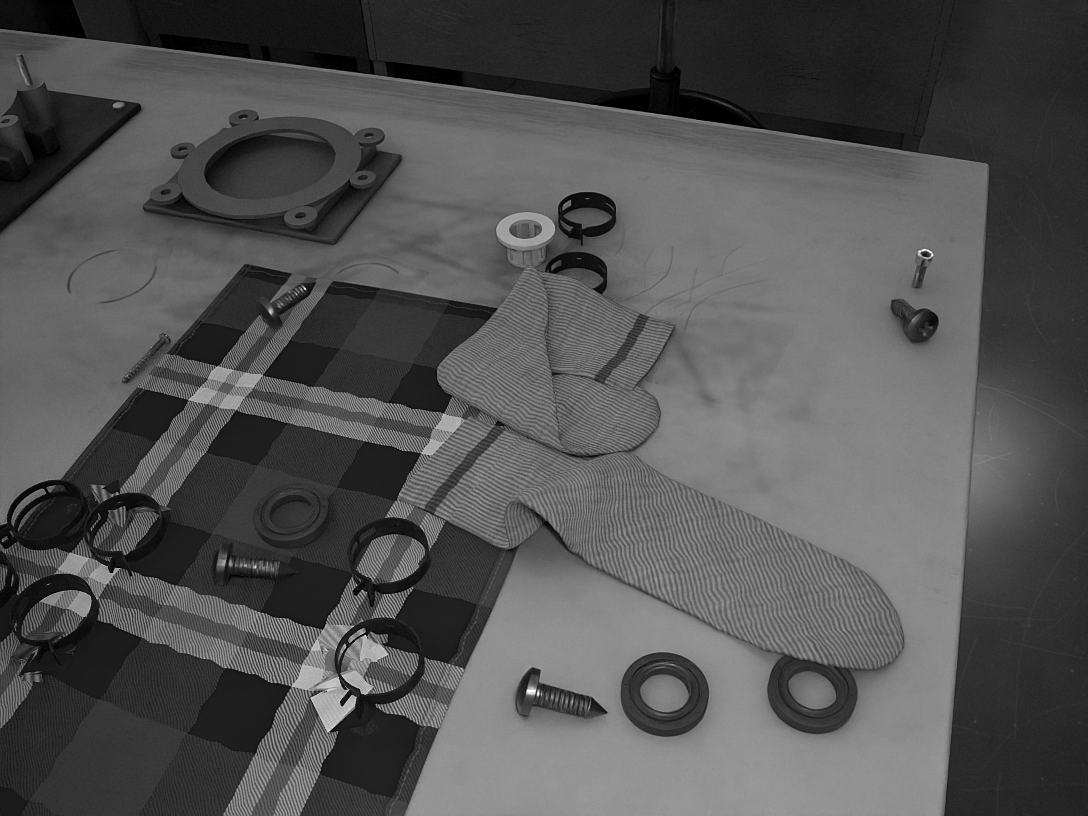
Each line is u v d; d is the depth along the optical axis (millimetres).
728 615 479
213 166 761
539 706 454
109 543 522
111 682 466
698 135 780
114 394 601
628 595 493
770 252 677
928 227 692
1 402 599
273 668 470
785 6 2013
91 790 430
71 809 424
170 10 2483
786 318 630
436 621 485
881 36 1992
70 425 584
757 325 626
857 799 419
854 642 463
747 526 515
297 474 552
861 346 611
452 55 2325
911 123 2091
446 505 529
